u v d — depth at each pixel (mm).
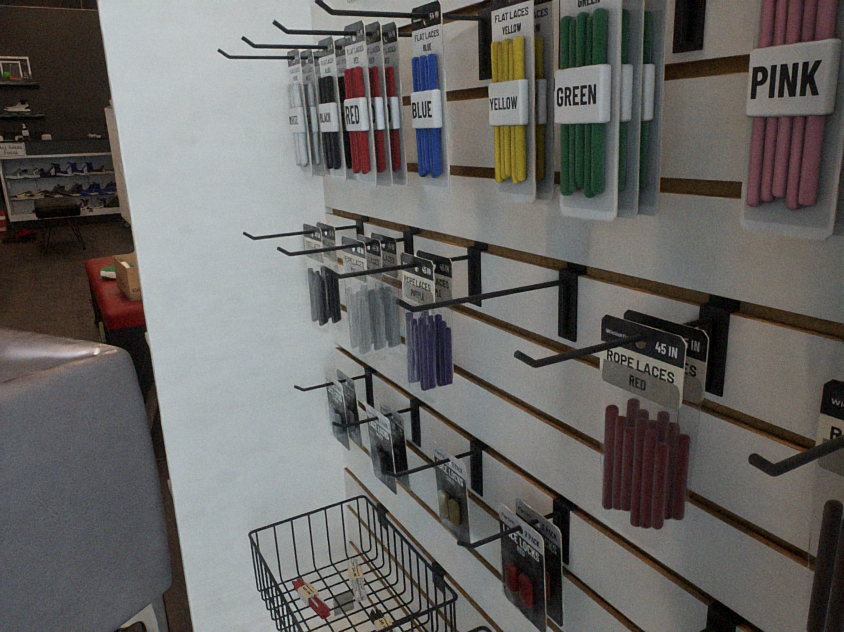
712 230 452
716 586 499
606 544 602
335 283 941
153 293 983
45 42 9217
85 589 978
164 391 1024
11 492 864
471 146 687
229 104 974
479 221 696
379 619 959
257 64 980
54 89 9392
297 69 890
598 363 591
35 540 899
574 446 619
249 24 963
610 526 593
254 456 1121
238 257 1032
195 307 1017
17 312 4219
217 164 985
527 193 534
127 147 923
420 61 606
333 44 775
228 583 1152
